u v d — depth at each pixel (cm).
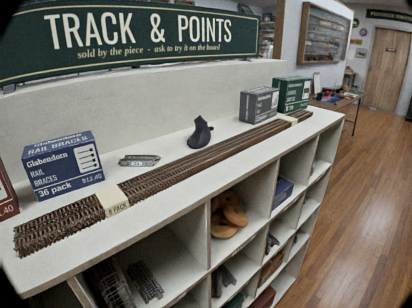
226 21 71.0
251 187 64.6
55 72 43.7
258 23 81.6
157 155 49.7
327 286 135.0
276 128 63.8
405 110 488.0
